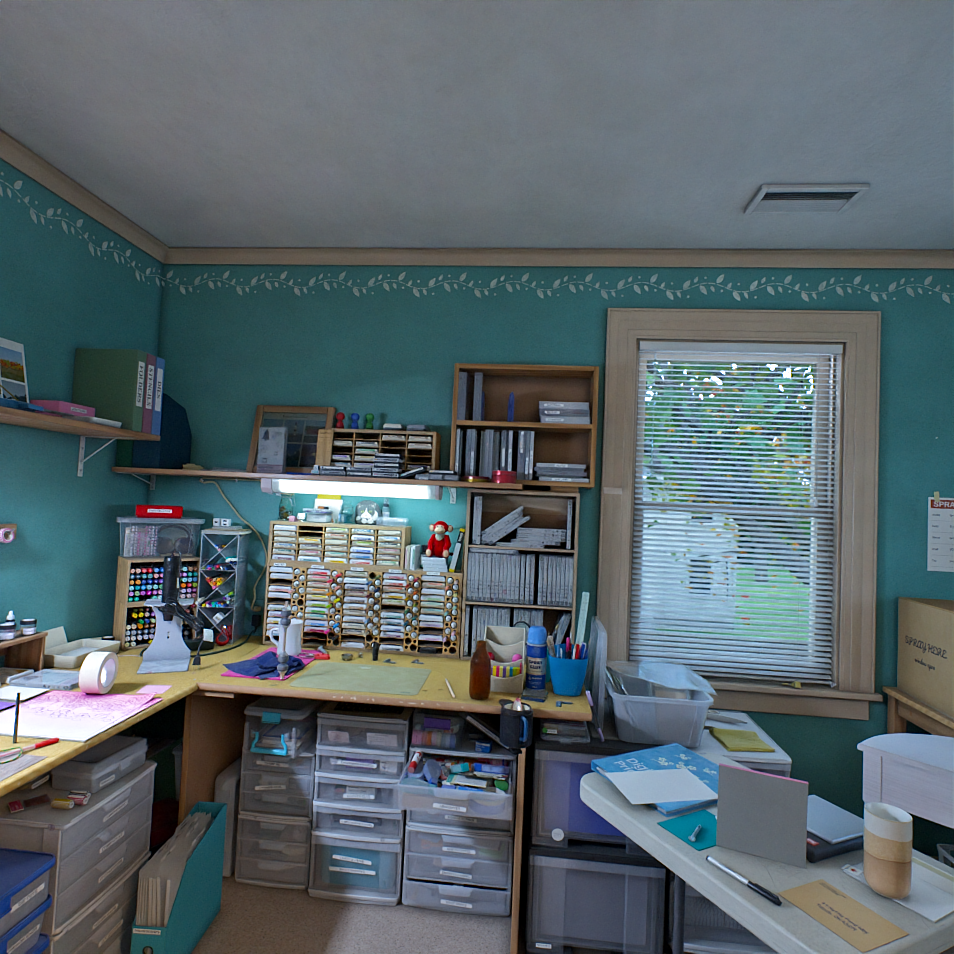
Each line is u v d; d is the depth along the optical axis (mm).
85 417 1964
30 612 2032
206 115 1680
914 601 2160
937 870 1095
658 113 1584
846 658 2297
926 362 2332
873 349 2336
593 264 2469
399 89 1537
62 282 2109
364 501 2448
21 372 1934
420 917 1973
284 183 2029
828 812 1249
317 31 1357
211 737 2122
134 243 2457
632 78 1460
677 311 2416
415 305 2542
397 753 2040
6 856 1440
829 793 2292
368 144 1783
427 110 1615
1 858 1431
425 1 1262
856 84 1446
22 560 1991
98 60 1482
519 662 1971
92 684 1690
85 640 2191
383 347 2547
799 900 1011
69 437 2169
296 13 1309
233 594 2372
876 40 1311
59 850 1475
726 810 1162
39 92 1614
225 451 2594
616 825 1292
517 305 2500
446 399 2510
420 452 2502
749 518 2378
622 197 2020
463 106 1592
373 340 2553
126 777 1737
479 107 1593
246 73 1504
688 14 1265
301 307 2591
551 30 1324
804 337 2369
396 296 2552
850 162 1763
